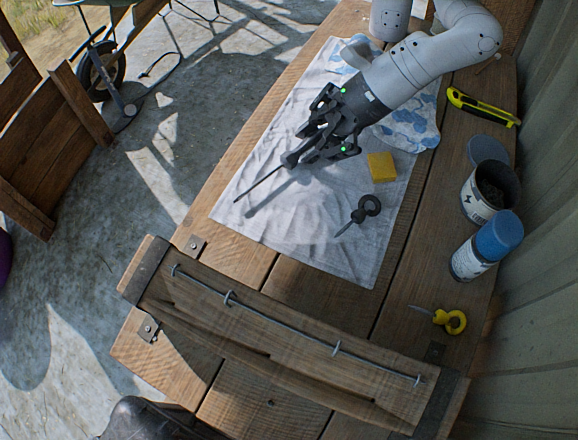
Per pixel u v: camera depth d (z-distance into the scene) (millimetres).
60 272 1399
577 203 303
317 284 493
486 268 414
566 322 283
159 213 1511
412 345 447
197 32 2101
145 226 1486
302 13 2136
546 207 445
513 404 309
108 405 1136
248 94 1796
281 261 510
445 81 662
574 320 268
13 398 1097
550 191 436
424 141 568
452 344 442
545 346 306
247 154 593
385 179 544
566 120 421
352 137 489
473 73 676
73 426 1075
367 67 441
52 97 1271
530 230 483
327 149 513
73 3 1198
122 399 586
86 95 1394
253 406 420
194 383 435
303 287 492
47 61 2208
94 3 1321
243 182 569
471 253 415
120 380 1188
